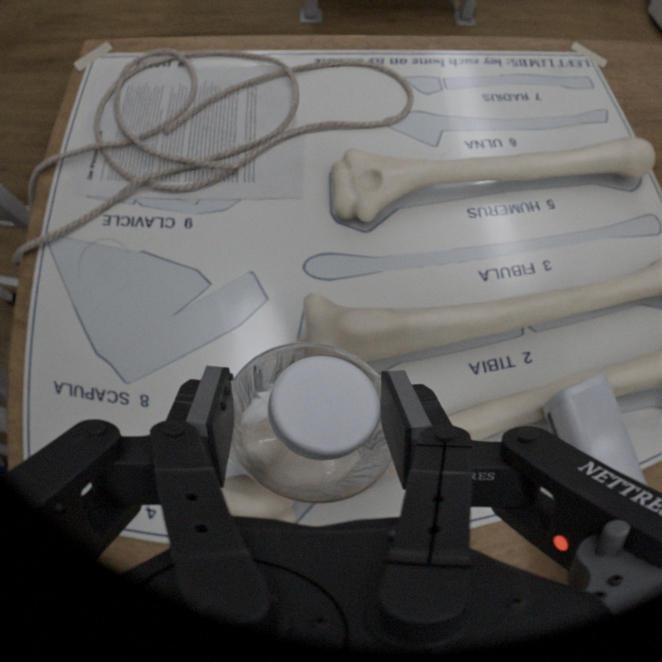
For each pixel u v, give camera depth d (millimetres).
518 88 593
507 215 468
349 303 385
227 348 337
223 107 501
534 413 310
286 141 486
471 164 461
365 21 1910
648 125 587
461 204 470
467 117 548
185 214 411
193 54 540
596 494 68
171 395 298
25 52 1508
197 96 505
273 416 107
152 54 524
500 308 350
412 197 467
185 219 408
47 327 302
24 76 1433
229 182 442
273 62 546
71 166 414
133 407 282
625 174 496
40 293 320
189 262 381
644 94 627
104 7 1744
